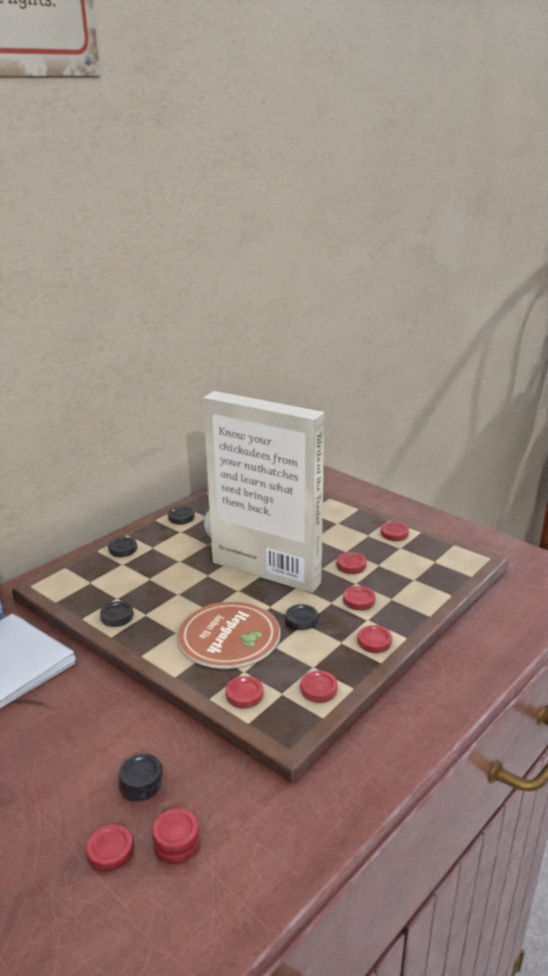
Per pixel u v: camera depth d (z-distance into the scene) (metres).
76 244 0.777
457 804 0.648
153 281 0.863
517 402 1.715
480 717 0.641
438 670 0.693
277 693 0.646
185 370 0.942
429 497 1.542
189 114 0.828
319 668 0.673
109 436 0.887
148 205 0.826
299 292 1.052
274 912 0.492
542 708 0.755
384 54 1.026
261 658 0.683
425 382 1.384
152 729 0.633
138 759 0.586
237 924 0.486
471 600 0.773
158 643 0.705
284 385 1.092
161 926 0.485
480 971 0.933
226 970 0.461
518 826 0.838
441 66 1.126
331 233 1.063
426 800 0.588
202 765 0.599
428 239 1.245
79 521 0.894
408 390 1.349
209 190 0.881
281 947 0.482
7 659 0.697
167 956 0.468
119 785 0.575
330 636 0.712
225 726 0.615
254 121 0.897
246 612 0.740
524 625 0.749
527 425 1.800
